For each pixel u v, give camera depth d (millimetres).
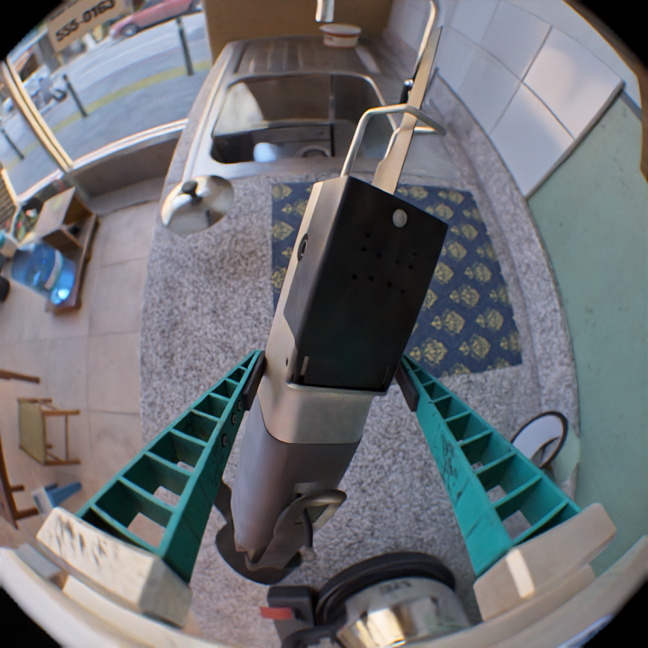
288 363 80
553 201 277
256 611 228
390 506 285
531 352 345
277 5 457
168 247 351
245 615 223
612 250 190
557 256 295
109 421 1058
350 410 94
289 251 357
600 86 90
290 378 81
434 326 343
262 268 350
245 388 83
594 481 194
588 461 218
